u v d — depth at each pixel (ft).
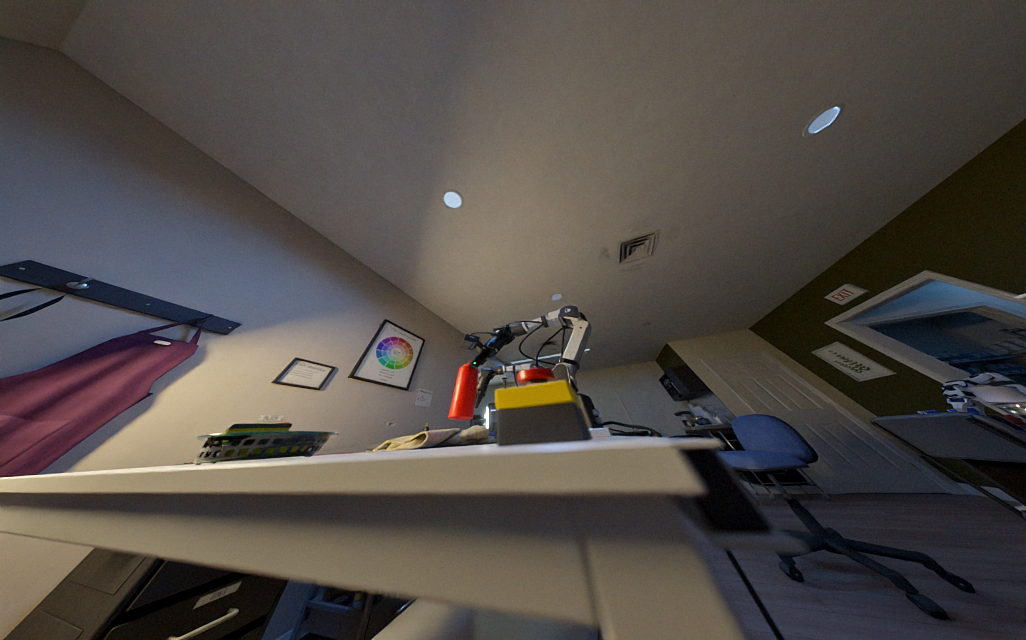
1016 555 3.597
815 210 5.565
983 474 2.705
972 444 2.428
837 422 8.359
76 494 0.642
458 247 5.930
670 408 13.868
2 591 1.601
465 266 6.579
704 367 11.449
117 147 2.913
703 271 7.460
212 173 3.770
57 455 1.869
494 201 4.858
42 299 2.115
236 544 0.353
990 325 10.755
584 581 0.206
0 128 2.249
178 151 3.469
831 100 3.667
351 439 4.157
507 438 0.482
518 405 0.532
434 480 0.295
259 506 0.392
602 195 4.884
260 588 1.857
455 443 1.530
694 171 4.547
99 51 2.804
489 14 2.734
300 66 3.010
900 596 2.939
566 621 0.194
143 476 0.543
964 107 3.860
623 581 0.198
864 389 8.123
